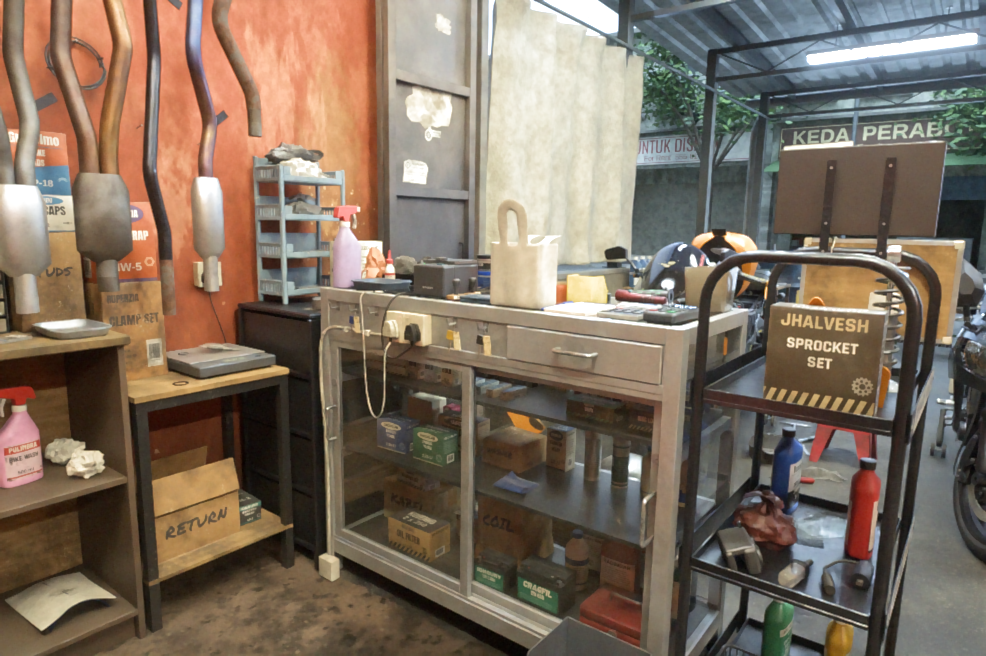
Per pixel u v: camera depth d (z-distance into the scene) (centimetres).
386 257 278.6
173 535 199.4
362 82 277.0
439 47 289.2
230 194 235.2
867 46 542.4
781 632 172.5
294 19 247.8
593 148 438.9
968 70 671.5
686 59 676.5
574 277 176.1
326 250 259.2
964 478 247.9
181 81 216.8
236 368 206.5
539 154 390.5
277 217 229.2
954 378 241.7
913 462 160.4
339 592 212.1
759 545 152.4
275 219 230.3
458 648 185.1
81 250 166.5
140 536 197.9
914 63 653.2
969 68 667.7
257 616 198.5
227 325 240.1
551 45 384.2
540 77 383.6
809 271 172.7
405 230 286.3
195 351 218.8
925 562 237.9
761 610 206.2
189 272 226.4
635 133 481.1
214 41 224.2
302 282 257.2
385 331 182.9
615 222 466.2
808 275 173.0
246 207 240.8
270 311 223.8
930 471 328.6
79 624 177.4
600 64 439.4
